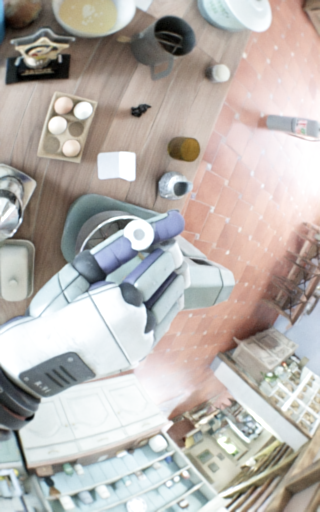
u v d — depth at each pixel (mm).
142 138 587
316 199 3900
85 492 1193
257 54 1573
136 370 2784
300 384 4001
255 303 4097
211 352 3961
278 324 5441
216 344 3908
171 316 157
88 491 1299
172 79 535
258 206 2695
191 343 3291
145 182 664
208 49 528
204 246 2412
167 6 377
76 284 111
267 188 2648
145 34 351
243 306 3797
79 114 417
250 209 2621
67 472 1240
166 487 1611
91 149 521
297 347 4676
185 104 602
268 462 3632
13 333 96
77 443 1542
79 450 1483
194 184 1947
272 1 1223
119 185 619
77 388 2190
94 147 523
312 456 1981
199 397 5197
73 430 1647
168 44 443
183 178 653
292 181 2976
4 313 556
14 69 293
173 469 1876
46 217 533
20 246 505
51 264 599
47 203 518
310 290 3346
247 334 4735
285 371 4278
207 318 3199
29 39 200
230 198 2312
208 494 1533
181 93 575
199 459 5460
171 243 142
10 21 199
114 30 308
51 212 536
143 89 509
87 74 407
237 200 2397
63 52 340
